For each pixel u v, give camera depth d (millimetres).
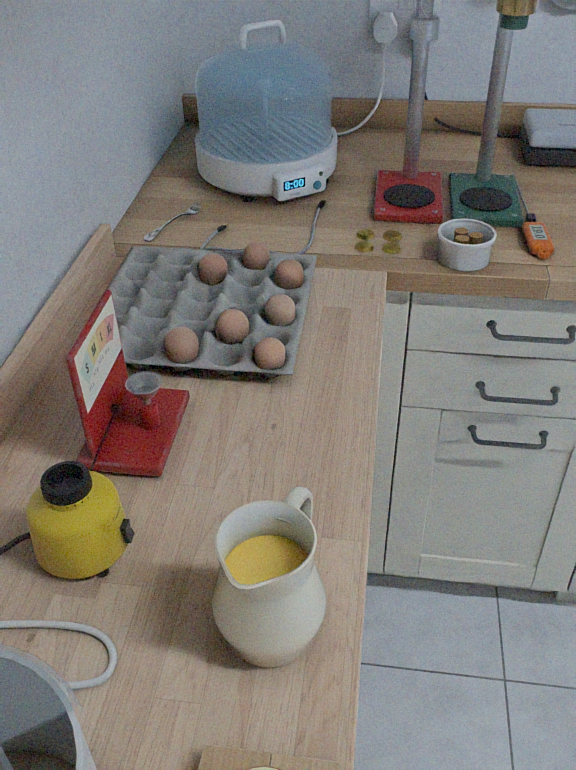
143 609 721
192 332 977
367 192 1414
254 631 625
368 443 891
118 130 1315
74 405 956
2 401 901
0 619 716
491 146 1360
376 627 1716
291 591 610
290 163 1337
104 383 858
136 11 1361
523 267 1193
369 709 1568
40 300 1062
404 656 1659
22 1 951
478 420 1386
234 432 911
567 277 1167
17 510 822
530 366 1294
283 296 1034
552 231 1281
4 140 932
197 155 1418
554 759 1481
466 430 1405
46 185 1055
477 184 1393
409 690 1598
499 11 1139
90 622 711
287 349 993
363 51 1599
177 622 709
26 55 972
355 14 1556
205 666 674
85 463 851
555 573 1623
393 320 1275
